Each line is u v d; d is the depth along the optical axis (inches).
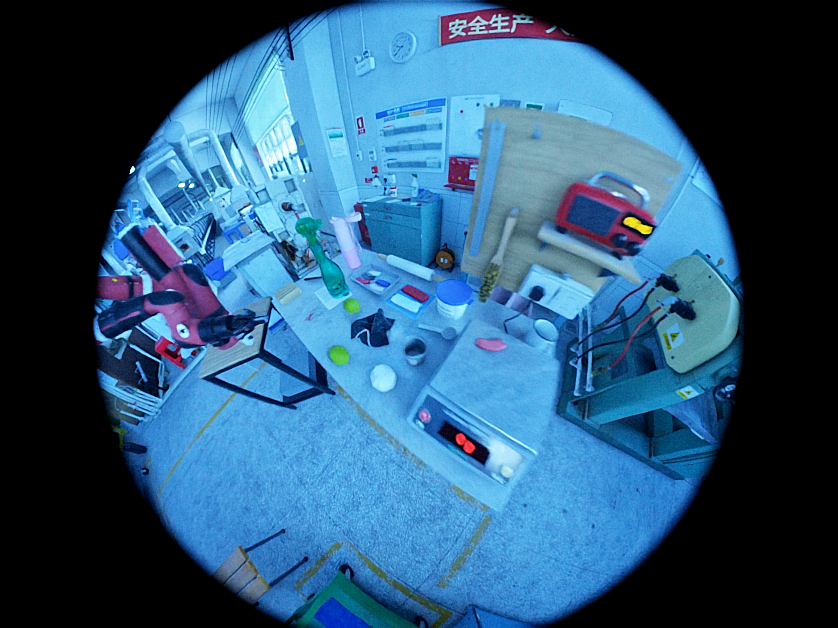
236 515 21.59
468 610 12.00
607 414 27.29
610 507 20.54
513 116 7.91
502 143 9.93
